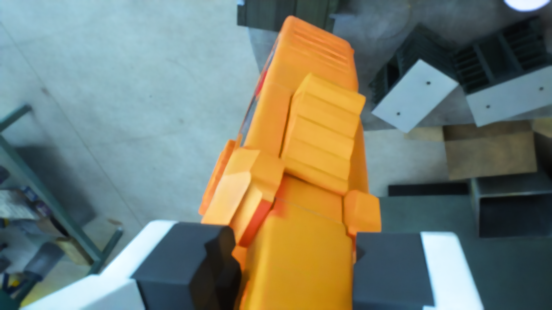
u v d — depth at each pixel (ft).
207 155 5.645
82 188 6.945
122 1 4.305
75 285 0.168
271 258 0.201
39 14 4.665
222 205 0.257
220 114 5.079
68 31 4.736
